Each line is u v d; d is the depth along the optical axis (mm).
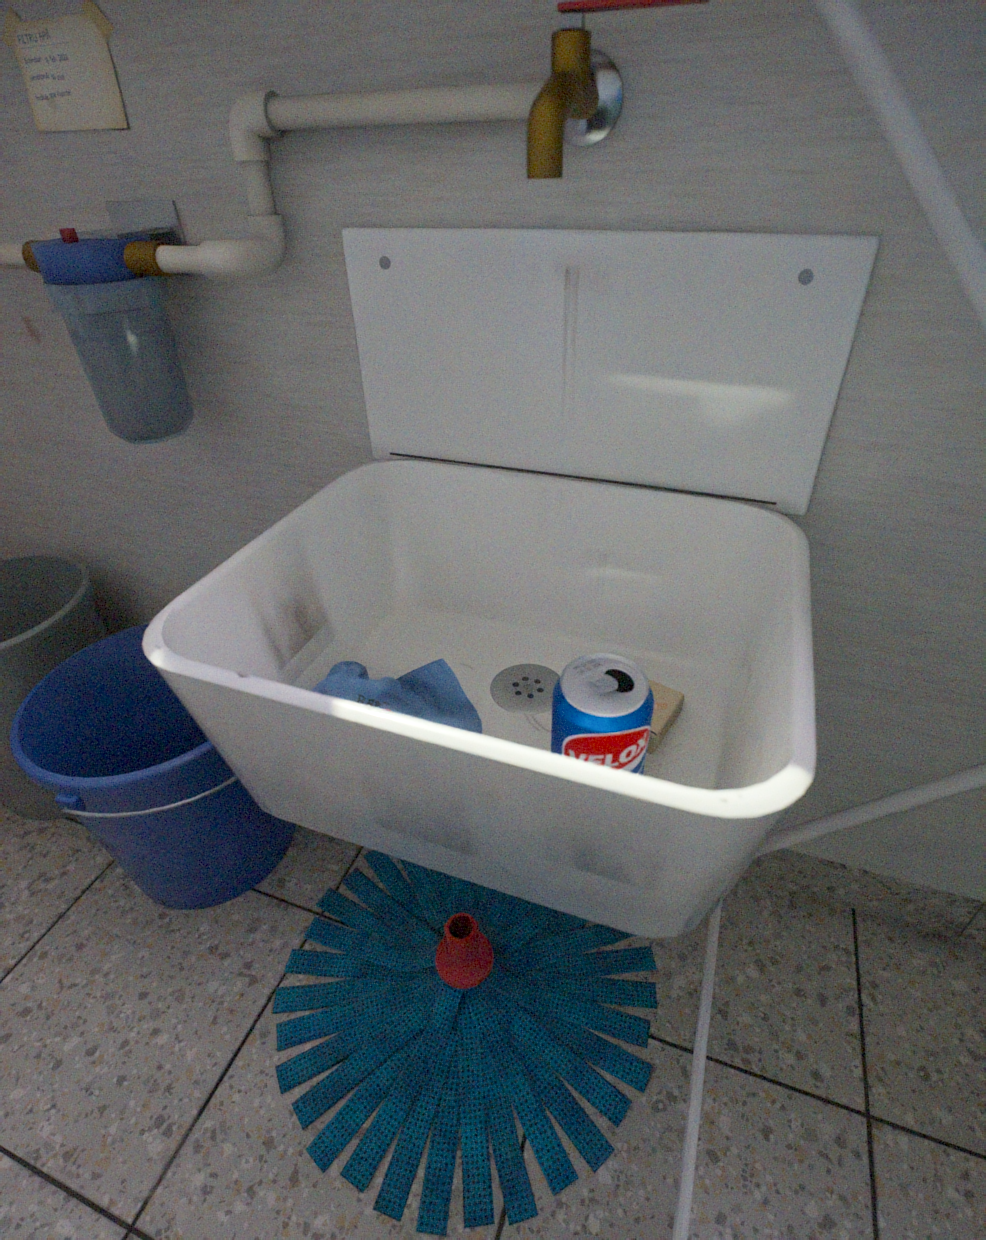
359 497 600
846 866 733
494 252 490
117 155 557
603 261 468
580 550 586
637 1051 648
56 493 850
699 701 560
